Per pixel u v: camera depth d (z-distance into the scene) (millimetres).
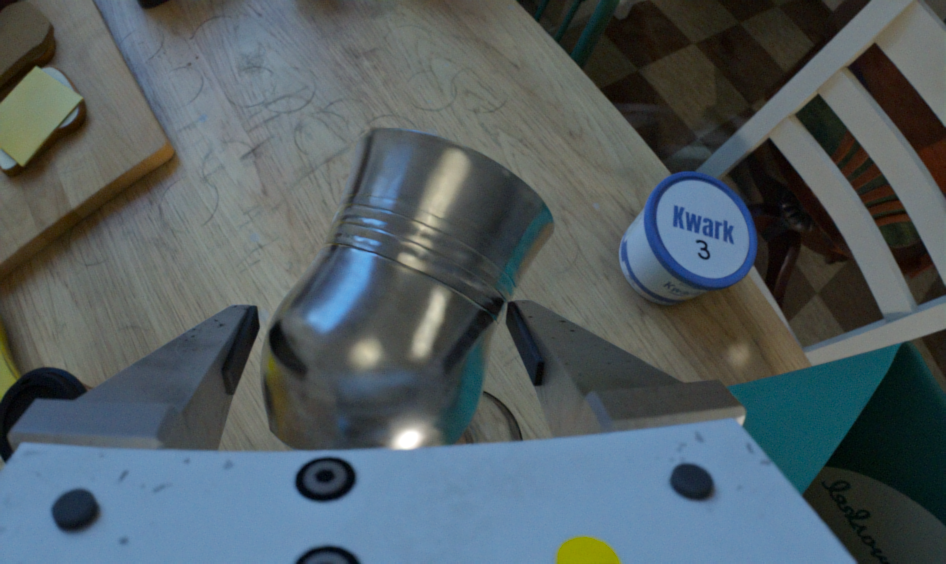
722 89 1586
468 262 134
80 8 498
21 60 443
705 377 466
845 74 557
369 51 538
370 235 133
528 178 509
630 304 480
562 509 62
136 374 95
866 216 624
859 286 1415
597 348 119
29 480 55
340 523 58
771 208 1197
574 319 469
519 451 71
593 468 69
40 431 70
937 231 528
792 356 483
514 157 515
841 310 1379
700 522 60
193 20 531
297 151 491
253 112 499
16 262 411
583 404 95
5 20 454
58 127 433
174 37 521
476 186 134
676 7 1691
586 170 520
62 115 435
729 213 427
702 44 1644
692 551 55
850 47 529
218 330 119
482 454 70
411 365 123
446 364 128
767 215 1193
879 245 612
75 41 482
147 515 54
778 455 210
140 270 436
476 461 69
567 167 519
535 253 156
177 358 104
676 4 1697
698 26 1673
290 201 473
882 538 280
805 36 1760
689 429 77
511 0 587
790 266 1199
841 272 1421
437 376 126
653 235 408
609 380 104
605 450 72
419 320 127
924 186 527
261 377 135
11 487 53
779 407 251
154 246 444
